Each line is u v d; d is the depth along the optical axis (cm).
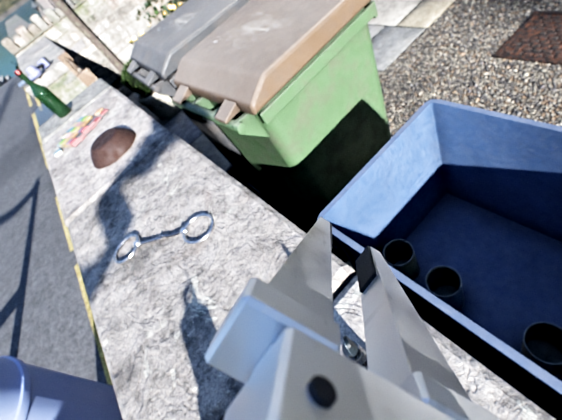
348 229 78.8
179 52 124.9
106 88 165.0
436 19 247.9
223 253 64.8
